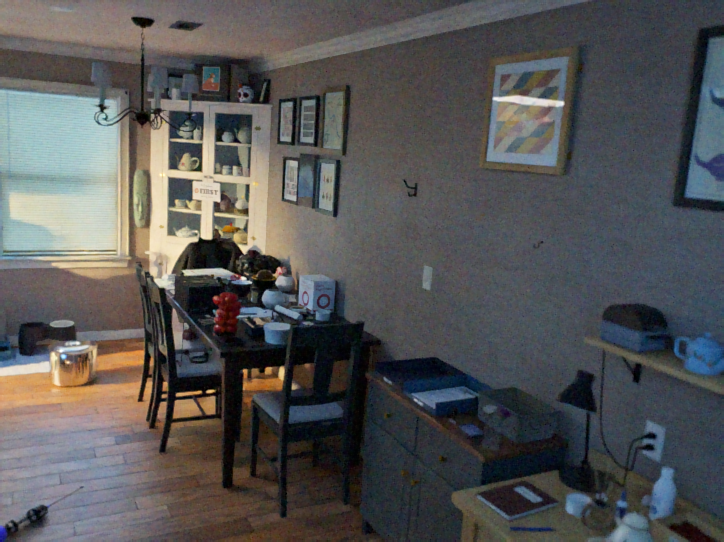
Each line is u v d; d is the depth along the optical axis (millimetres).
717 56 1912
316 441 3804
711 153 1935
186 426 4241
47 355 5360
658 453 2129
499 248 2819
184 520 3201
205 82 5468
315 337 3141
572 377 2461
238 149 6070
